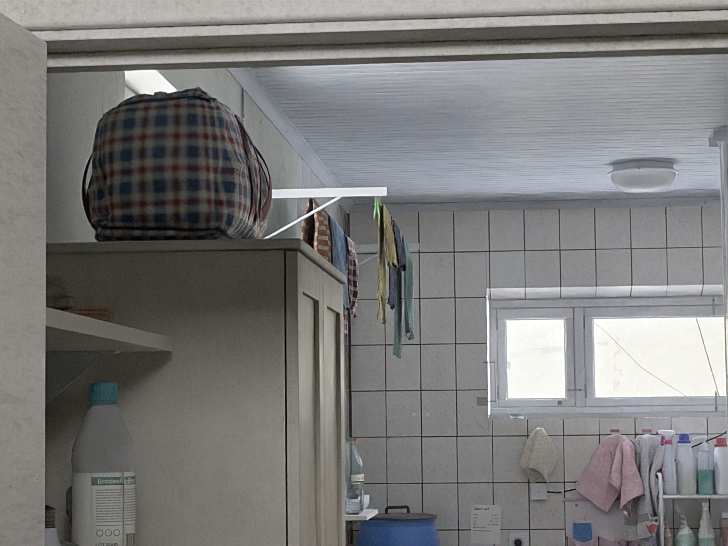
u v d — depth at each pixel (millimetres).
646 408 7877
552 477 7781
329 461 3005
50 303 1956
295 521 2532
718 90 5284
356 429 7876
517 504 7785
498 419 7823
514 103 5463
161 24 1381
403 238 6172
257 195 2864
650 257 7822
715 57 4807
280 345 2553
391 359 7888
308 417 2722
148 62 1430
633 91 5287
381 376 7885
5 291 1277
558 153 6489
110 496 2258
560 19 1359
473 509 7799
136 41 1401
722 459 7506
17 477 1293
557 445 7791
